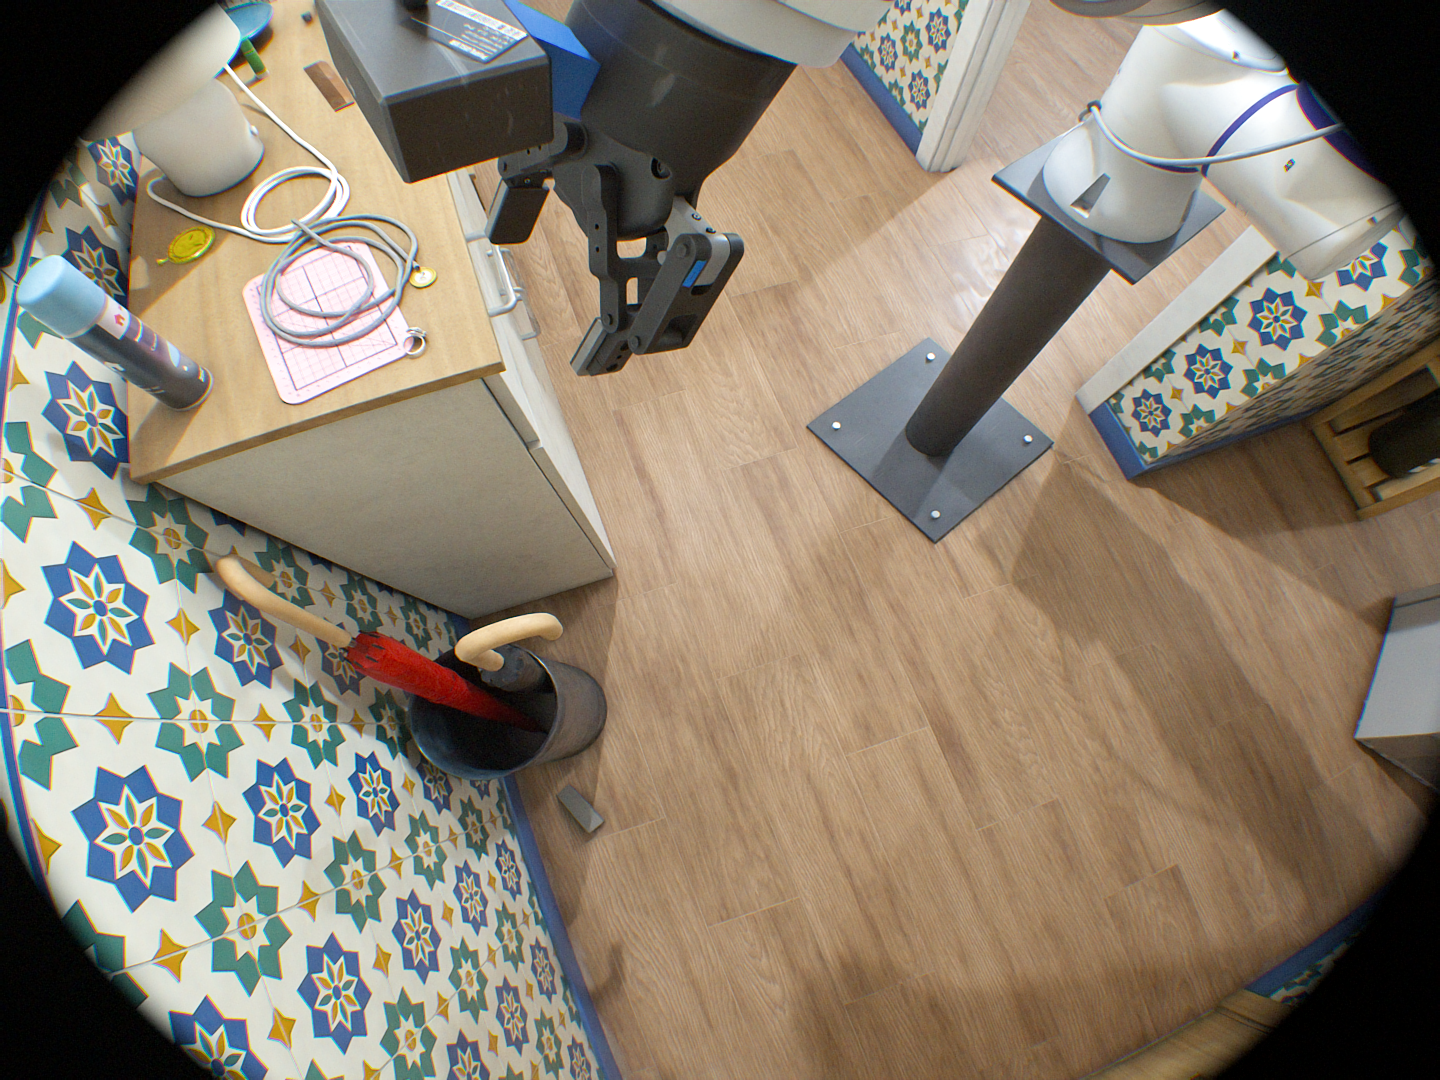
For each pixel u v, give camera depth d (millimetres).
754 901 1292
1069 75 2049
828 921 1281
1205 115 583
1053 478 1578
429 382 578
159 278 616
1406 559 1523
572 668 1303
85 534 488
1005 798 1355
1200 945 1252
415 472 748
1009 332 1081
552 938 1196
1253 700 1415
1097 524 1543
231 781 562
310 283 608
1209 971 1233
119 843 409
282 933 537
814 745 1387
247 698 634
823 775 1369
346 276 610
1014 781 1365
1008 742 1390
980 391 1265
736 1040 1208
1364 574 1510
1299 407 1466
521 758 1241
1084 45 2113
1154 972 1238
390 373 579
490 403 663
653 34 178
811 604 1479
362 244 622
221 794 542
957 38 1490
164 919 416
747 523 1537
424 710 980
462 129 166
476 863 1022
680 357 1671
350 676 868
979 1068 1186
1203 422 1300
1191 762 1374
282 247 626
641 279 277
